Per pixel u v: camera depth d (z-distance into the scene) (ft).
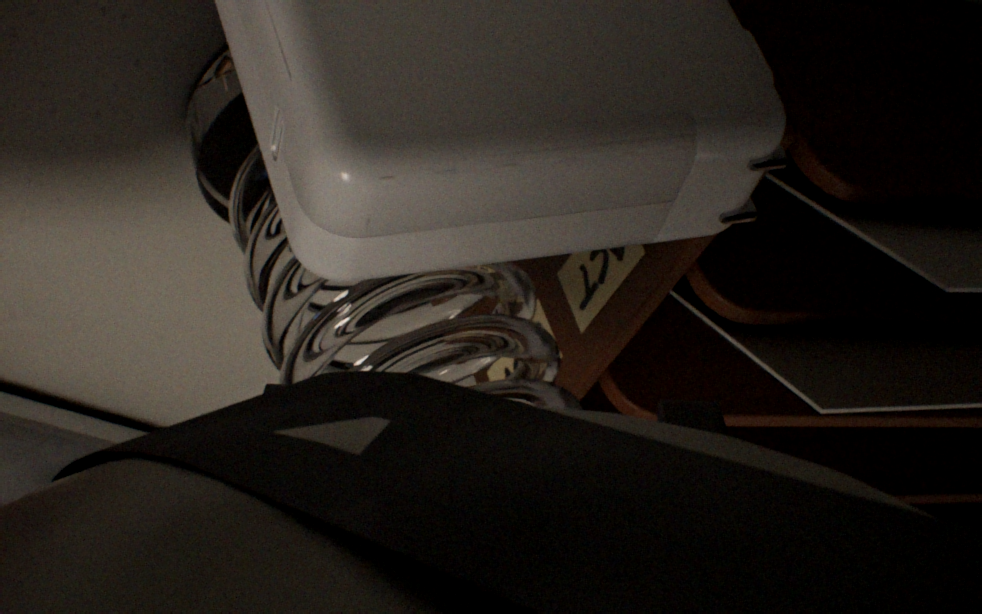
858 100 1.109
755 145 0.755
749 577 0.177
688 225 0.793
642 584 0.178
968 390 1.171
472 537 0.196
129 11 0.993
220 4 0.809
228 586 0.201
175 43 1.029
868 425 1.356
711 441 0.249
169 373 1.352
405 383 0.260
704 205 0.782
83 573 0.212
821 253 1.219
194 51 1.041
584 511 0.200
